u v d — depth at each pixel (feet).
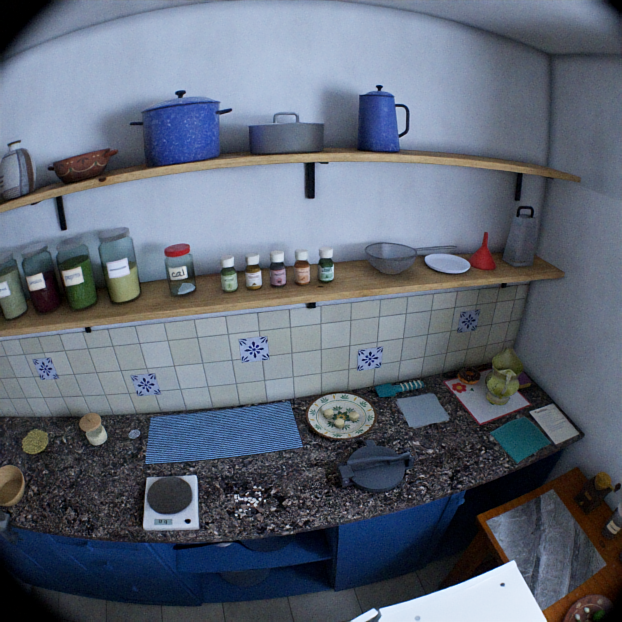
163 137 2.517
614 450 3.378
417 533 4.101
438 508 3.877
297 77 3.162
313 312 4.377
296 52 3.030
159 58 2.716
